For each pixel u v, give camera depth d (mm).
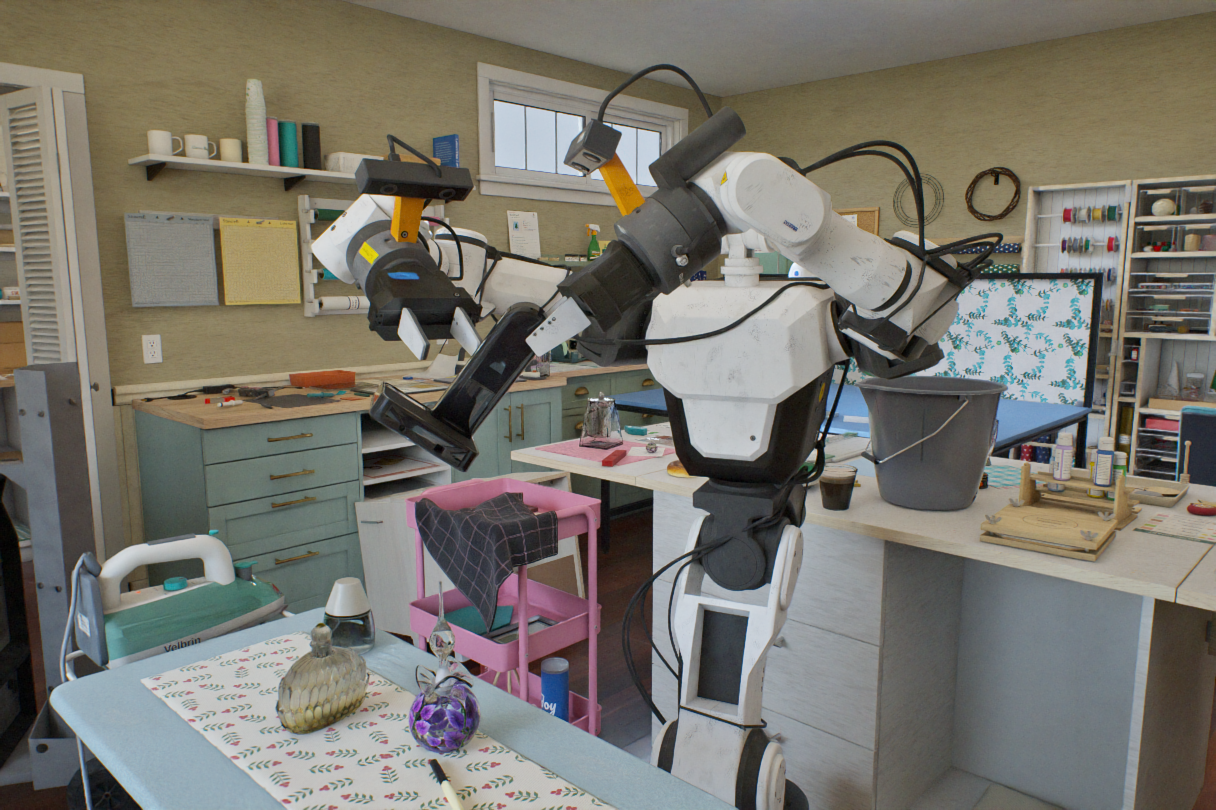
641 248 823
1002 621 2117
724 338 1261
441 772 848
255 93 3475
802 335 1229
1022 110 4665
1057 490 1938
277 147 3607
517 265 1348
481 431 3868
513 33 4419
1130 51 4299
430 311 941
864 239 898
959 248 948
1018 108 4678
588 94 5028
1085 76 4444
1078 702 2018
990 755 2175
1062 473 1885
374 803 812
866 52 4788
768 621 1315
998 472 2296
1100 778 2004
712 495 1362
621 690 2922
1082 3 3941
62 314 3022
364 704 1001
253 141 3495
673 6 3980
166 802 819
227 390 3541
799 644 1999
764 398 1255
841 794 1966
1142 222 3966
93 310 3291
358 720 965
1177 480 3045
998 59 4719
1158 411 3930
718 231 834
